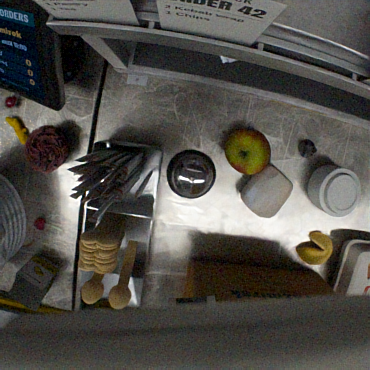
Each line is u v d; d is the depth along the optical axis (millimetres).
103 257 433
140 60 505
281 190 524
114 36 232
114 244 442
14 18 298
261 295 492
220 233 601
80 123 566
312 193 564
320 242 578
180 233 600
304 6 185
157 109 564
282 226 599
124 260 559
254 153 511
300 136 572
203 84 525
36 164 518
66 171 580
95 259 438
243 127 569
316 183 550
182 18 185
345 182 520
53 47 339
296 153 577
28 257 608
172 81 556
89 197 387
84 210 593
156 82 556
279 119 567
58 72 389
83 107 562
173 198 589
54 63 366
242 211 594
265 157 516
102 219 547
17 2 275
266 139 523
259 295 491
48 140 519
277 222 598
